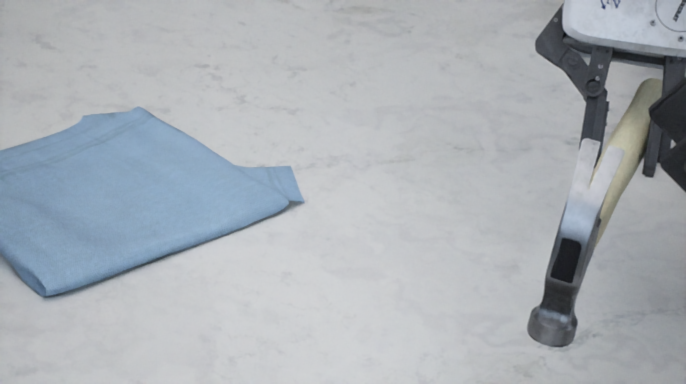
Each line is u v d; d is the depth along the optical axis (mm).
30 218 1265
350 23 1645
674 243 1308
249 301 1214
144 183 1338
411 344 1176
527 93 1527
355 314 1205
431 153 1420
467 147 1432
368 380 1137
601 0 1080
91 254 1229
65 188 1326
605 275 1264
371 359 1158
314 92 1511
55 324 1179
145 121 1425
